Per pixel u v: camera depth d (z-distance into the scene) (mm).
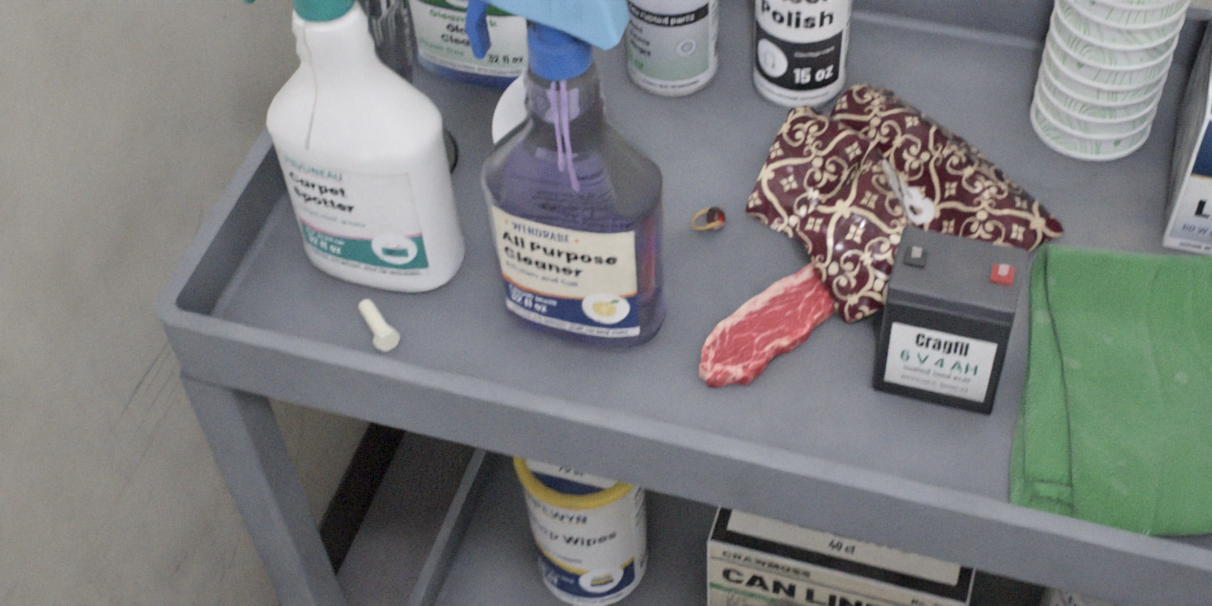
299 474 1620
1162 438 890
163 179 1237
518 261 918
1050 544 827
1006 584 1570
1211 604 824
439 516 1817
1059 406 910
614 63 1126
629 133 1081
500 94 1111
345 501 1750
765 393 938
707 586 1584
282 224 1042
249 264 1020
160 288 1268
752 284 991
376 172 910
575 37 800
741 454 857
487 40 828
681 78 1089
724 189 1044
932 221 1013
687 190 1045
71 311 1151
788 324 956
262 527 1120
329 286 1006
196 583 1443
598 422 874
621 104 1100
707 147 1069
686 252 1011
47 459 1162
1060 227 1002
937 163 1022
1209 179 942
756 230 1020
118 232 1190
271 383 951
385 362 908
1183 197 959
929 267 865
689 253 1010
